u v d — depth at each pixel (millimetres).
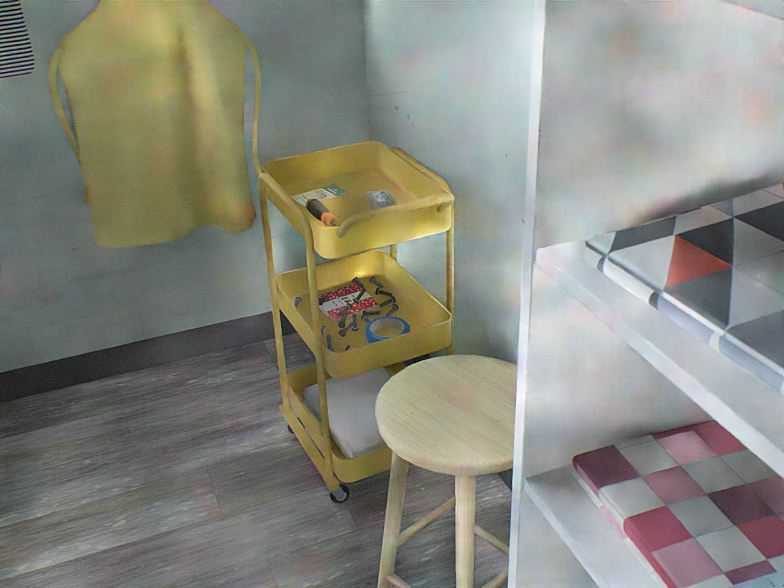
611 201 976
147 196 2357
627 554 1015
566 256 950
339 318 2214
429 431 1527
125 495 2288
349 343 2139
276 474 2339
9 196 2385
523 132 1806
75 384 2707
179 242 2626
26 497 2293
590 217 975
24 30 2144
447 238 2026
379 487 2284
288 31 2463
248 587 2019
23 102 2291
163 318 2720
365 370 2030
